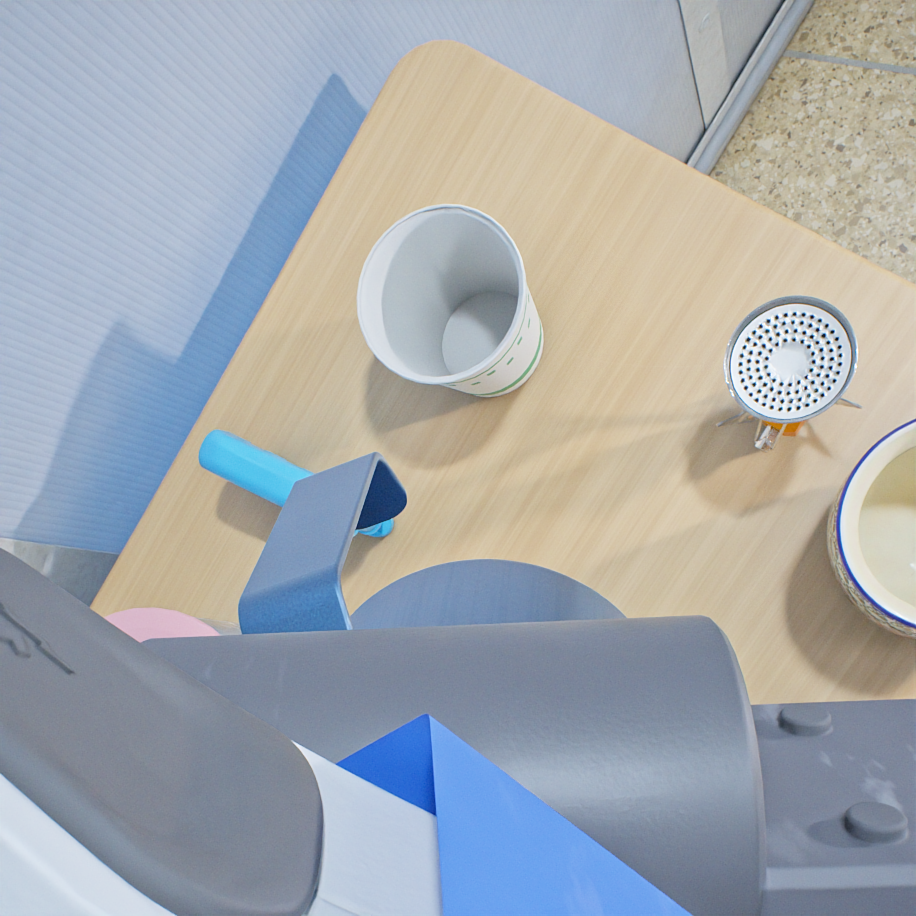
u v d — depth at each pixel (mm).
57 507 679
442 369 621
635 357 605
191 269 662
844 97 1299
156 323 662
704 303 596
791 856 128
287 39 627
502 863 76
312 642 138
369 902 77
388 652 135
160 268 640
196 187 629
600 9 907
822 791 140
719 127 1270
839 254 578
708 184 595
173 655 136
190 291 672
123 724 77
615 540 609
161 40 555
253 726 85
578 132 613
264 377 663
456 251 577
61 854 64
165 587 682
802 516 583
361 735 126
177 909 66
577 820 124
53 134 531
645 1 966
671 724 126
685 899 125
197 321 693
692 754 125
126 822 67
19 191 532
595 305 611
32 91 510
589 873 86
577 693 128
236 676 132
